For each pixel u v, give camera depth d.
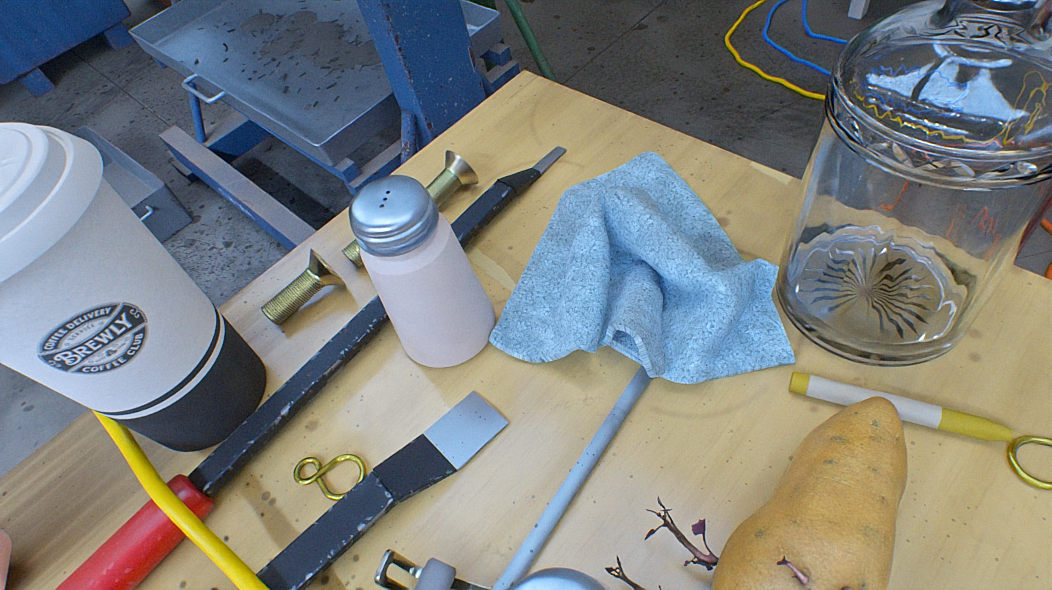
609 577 0.271
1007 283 0.326
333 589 0.286
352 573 0.289
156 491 0.292
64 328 0.245
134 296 0.263
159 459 0.343
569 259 0.342
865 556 0.216
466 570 0.282
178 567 0.304
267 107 1.217
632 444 0.306
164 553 0.299
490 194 0.405
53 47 2.259
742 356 0.319
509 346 0.341
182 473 0.335
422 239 0.280
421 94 1.014
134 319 0.266
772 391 0.311
